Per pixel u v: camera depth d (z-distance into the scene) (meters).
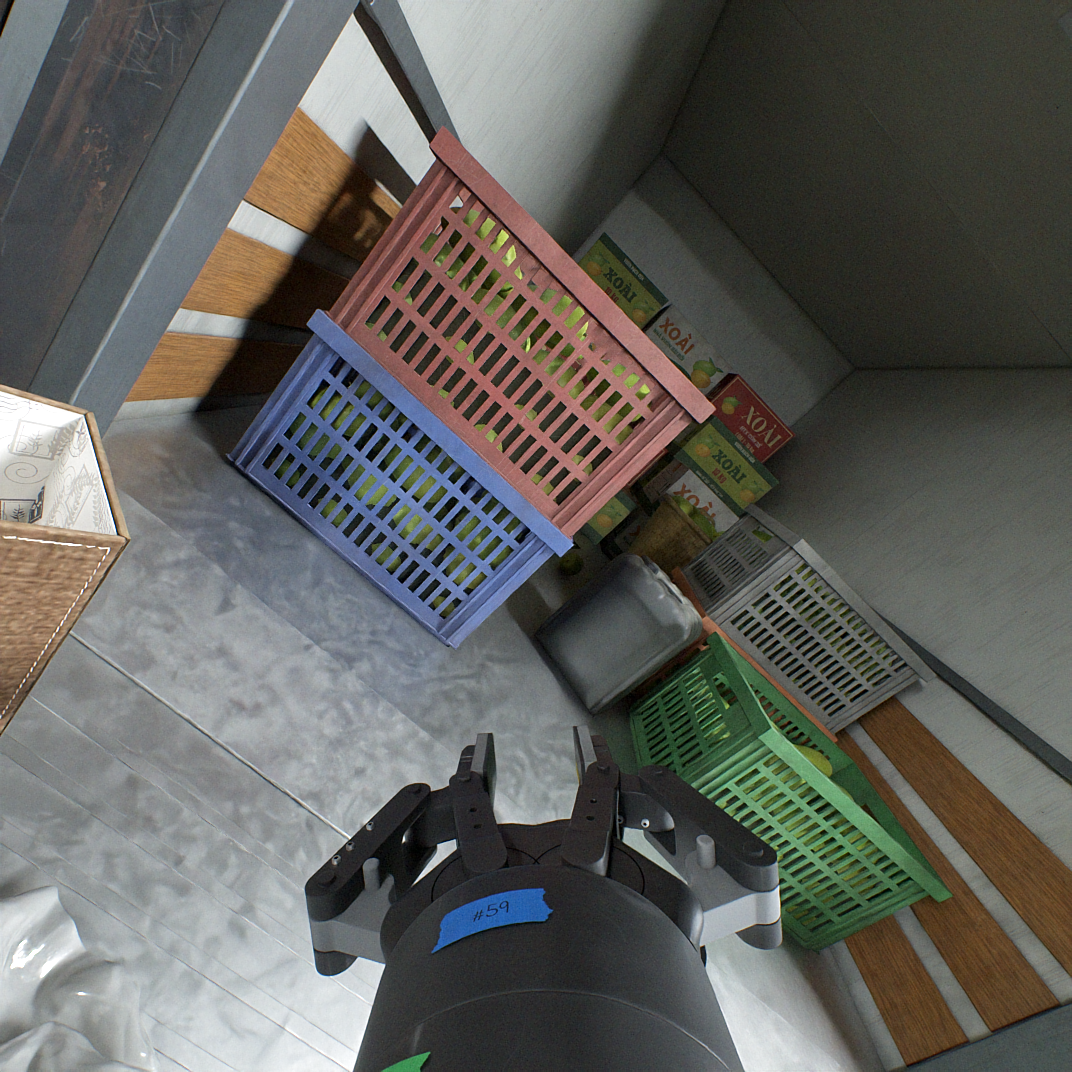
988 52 1.249
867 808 1.308
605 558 2.501
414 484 0.839
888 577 1.798
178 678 0.527
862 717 1.494
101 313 0.551
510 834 0.164
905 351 2.583
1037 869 0.989
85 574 0.229
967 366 2.286
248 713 0.555
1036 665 1.244
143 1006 0.349
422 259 0.731
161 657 0.530
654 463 2.745
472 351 0.781
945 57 1.335
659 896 0.134
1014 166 1.419
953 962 0.989
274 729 0.563
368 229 0.914
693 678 1.196
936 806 1.193
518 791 0.788
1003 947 0.951
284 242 0.758
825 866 1.003
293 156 0.637
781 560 1.263
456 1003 0.084
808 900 1.059
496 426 0.813
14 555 0.205
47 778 0.399
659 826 0.186
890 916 1.115
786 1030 0.826
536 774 0.852
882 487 2.169
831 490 2.448
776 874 0.141
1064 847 0.986
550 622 1.196
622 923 0.099
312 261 0.856
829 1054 0.871
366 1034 0.096
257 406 1.083
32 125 0.409
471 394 0.784
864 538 2.034
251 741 0.534
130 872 0.395
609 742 1.123
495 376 0.789
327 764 0.579
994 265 1.737
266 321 0.865
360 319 0.765
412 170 0.901
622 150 2.120
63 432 0.266
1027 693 1.217
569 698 1.139
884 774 1.340
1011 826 1.064
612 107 1.576
